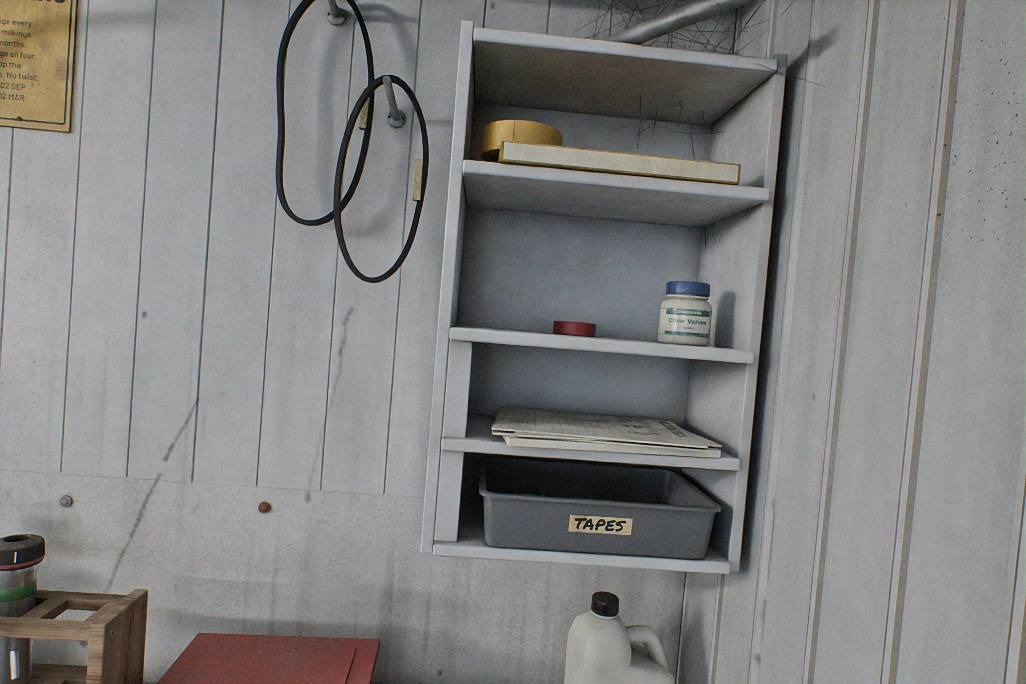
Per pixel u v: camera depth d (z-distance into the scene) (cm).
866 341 61.5
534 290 100.4
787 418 75.8
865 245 62.9
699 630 97.7
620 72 82.5
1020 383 43.8
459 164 77.9
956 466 49.0
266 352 99.7
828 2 73.9
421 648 102.6
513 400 100.9
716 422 89.1
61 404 98.3
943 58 53.3
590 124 99.9
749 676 79.1
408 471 101.3
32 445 98.3
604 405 101.6
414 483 101.4
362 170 95.6
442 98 99.4
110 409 98.6
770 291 82.8
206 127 97.8
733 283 87.0
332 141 98.8
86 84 96.7
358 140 99.0
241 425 99.8
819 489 66.8
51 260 97.4
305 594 101.4
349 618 101.8
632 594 104.0
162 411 99.0
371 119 95.0
